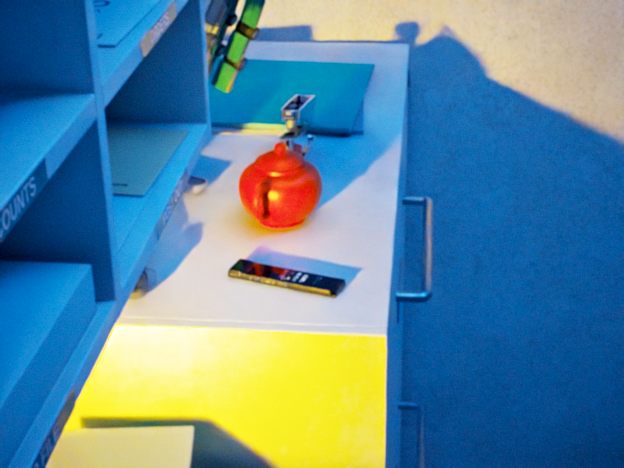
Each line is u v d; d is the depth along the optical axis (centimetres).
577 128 163.4
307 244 102.0
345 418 91.3
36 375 46.1
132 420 93.6
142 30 59.6
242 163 119.4
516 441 187.8
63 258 54.3
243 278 95.8
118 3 63.9
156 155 71.2
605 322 176.5
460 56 160.5
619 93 160.5
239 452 93.9
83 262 54.3
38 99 49.9
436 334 180.6
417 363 183.3
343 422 91.5
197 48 74.7
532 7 156.5
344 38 161.1
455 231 172.4
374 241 102.3
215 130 127.0
